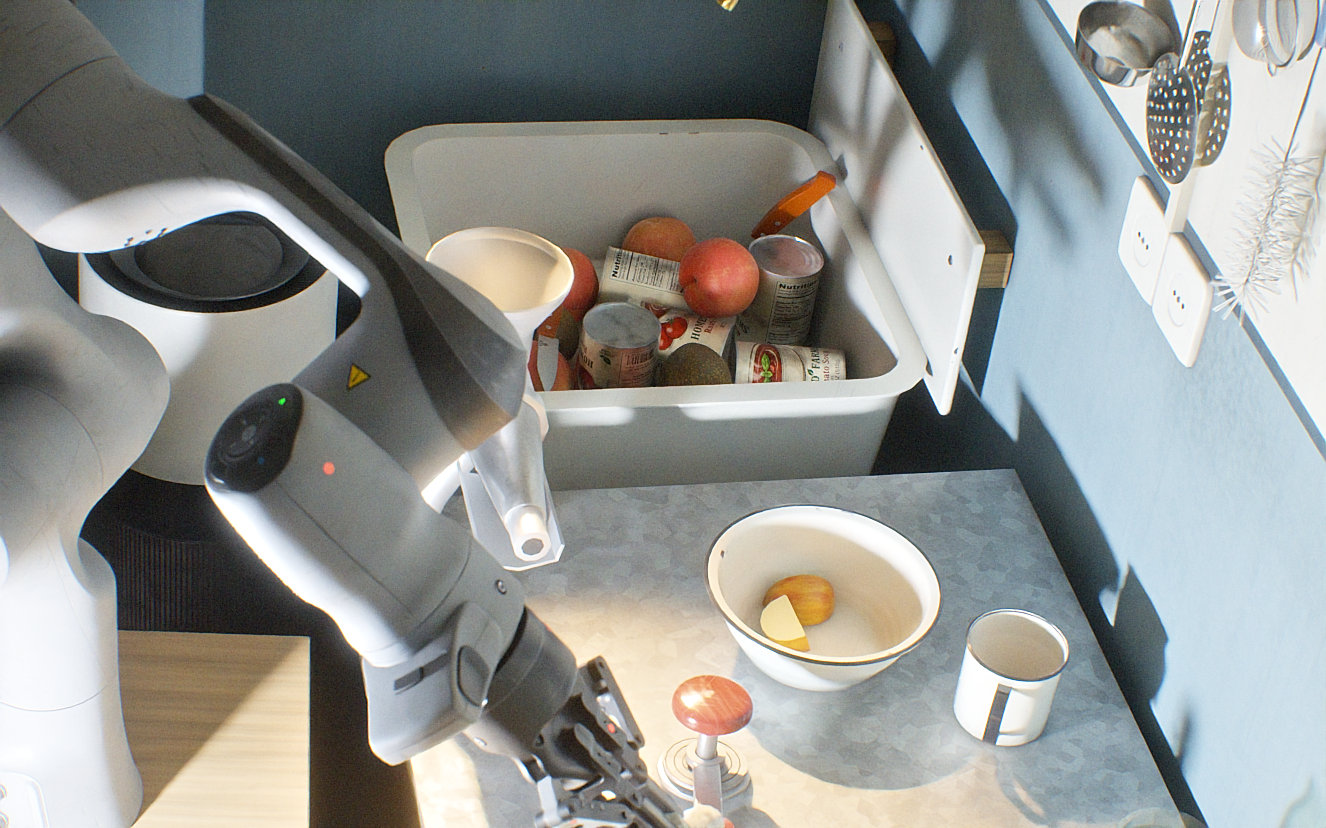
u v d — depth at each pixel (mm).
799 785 2189
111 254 2417
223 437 1437
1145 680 2326
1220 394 2159
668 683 2267
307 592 1437
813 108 3042
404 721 1431
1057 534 2515
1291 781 2055
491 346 1493
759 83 3132
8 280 1751
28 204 1522
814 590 2337
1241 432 2124
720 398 2588
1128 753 2262
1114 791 2223
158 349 2385
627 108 3114
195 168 1512
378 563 1424
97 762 1976
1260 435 2091
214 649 2198
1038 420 2551
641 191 2989
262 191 1513
